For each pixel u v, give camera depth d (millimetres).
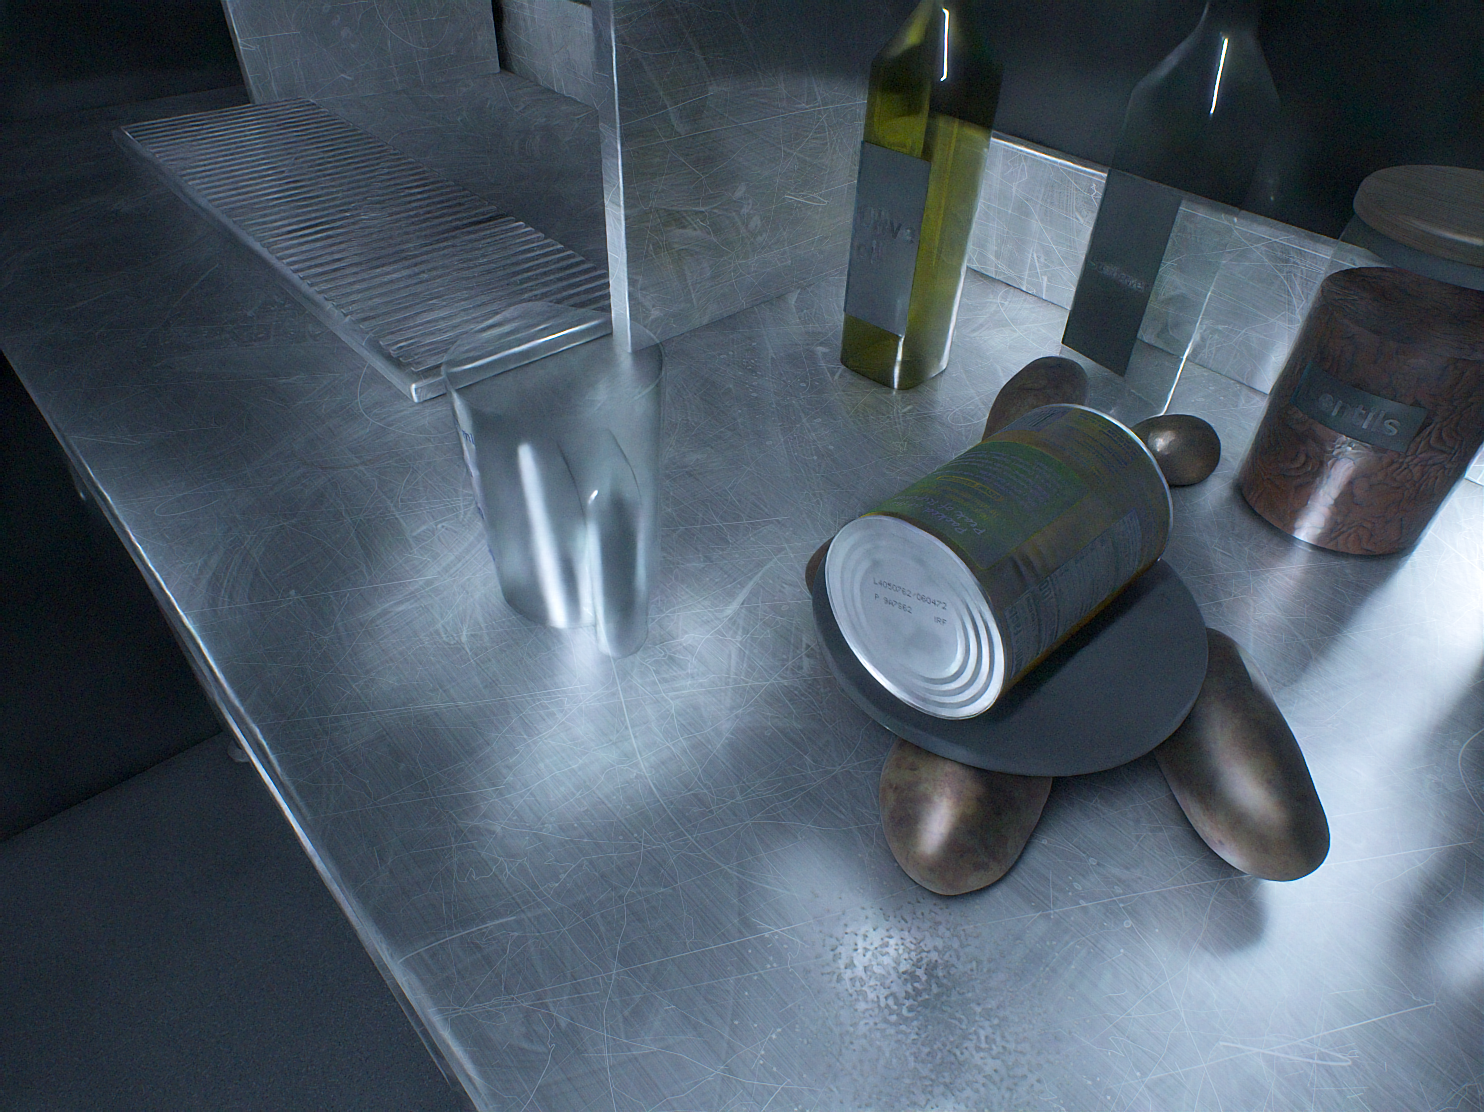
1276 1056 309
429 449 549
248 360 617
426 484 524
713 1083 298
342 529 493
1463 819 381
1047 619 301
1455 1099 301
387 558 477
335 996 1199
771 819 370
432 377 583
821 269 727
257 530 490
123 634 1307
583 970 323
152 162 839
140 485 515
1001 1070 303
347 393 591
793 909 342
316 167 833
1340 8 527
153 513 498
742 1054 304
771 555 489
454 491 520
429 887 344
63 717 1310
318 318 657
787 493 529
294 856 1343
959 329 682
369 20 1013
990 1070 303
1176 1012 319
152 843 1351
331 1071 1133
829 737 402
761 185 641
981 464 323
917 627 315
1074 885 353
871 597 327
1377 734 413
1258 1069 306
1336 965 333
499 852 356
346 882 346
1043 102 678
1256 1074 305
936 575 297
